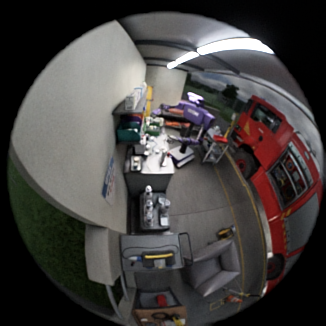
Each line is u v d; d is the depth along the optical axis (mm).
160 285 917
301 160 667
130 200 1785
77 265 880
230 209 2073
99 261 373
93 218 405
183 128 3348
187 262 987
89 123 356
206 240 1573
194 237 1603
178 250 807
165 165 1359
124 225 1115
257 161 2893
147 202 1114
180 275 1088
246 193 2475
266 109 1507
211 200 2172
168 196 2084
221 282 569
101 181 565
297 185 880
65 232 1287
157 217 1402
